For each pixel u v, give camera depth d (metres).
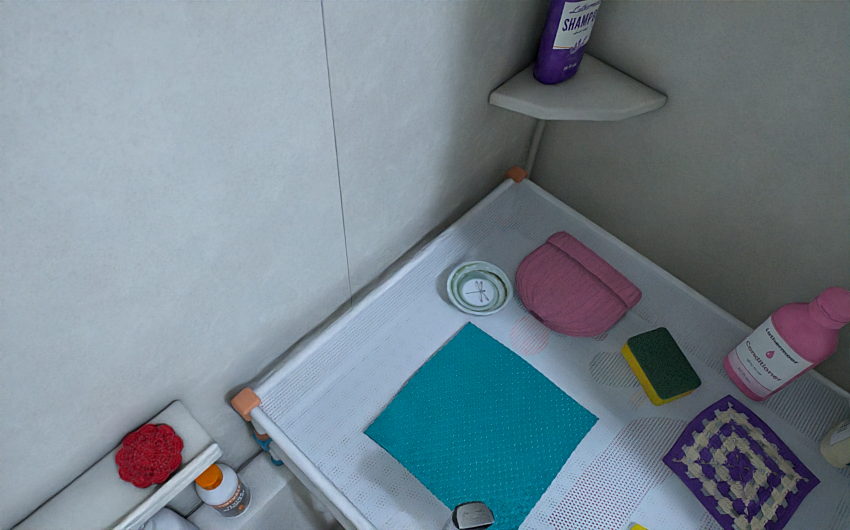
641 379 0.760
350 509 0.660
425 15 0.581
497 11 0.679
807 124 0.699
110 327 0.513
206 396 0.717
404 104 0.652
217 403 0.750
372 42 0.546
